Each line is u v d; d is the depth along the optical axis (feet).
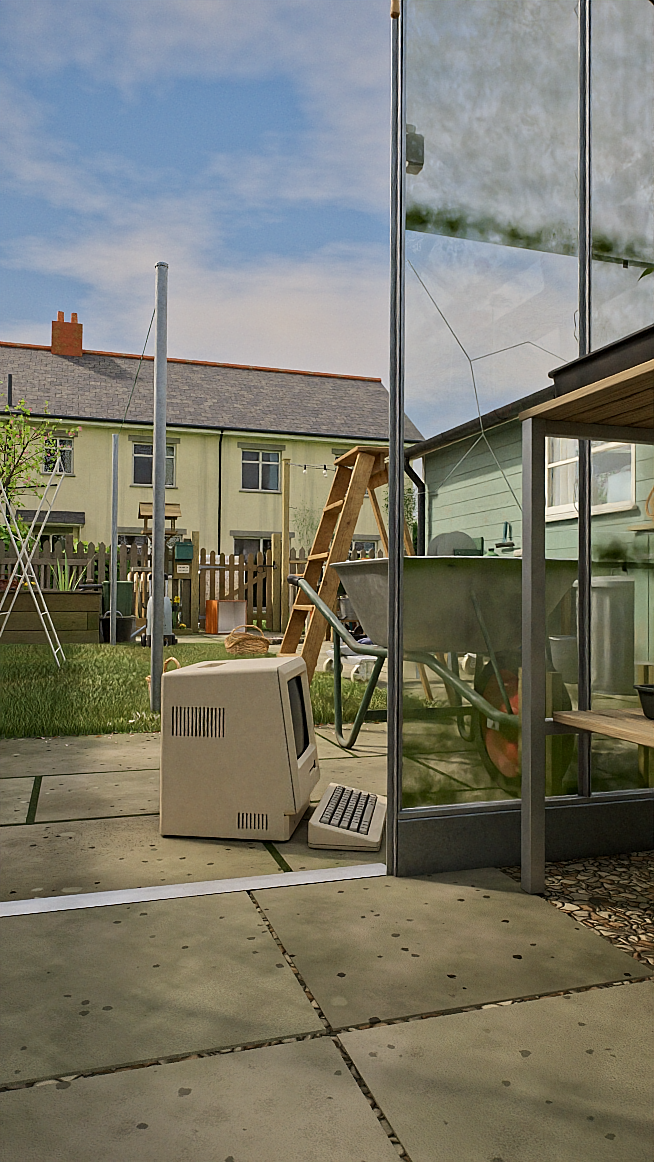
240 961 3.427
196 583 31.872
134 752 7.921
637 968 3.395
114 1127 2.359
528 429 4.297
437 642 6.866
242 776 5.107
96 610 22.489
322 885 4.332
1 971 3.321
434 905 4.066
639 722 3.916
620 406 4.001
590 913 3.994
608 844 4.894
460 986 3.227
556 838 4.782
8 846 4.973
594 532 15.403
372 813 5.520
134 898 4.135
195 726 5.161
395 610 4.518
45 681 12.837
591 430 4.396
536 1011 3.031
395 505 4.539
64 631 22.216
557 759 5.032
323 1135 2.331
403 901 4.115
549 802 4.786
